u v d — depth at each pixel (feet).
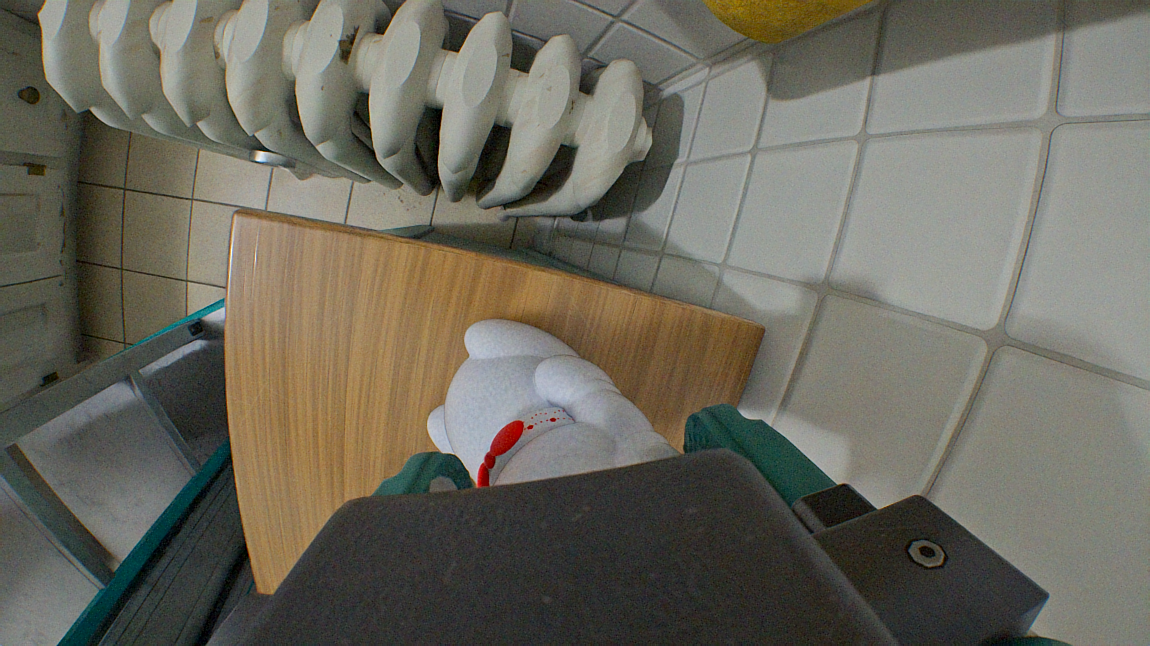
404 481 0.250
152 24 0.568
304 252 0.482
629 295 0.656
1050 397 0.313
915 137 0.524
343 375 0.551
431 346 0.581
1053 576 0.259
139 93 0.641
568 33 1.215
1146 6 0.172
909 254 0.538
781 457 0.204
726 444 0.237
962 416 0.423
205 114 0.761
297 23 0.717
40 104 1.188
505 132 1.396
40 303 1.508
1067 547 0.255
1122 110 0.226
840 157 0.688
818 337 0.711
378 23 0.877
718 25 0.933
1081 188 0.284
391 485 0.247
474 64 0.842
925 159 0.508
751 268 0.928
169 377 2.130
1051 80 0.302
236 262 0.452
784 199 0.840
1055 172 0.314
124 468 1.496
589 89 1.169
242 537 1.805
